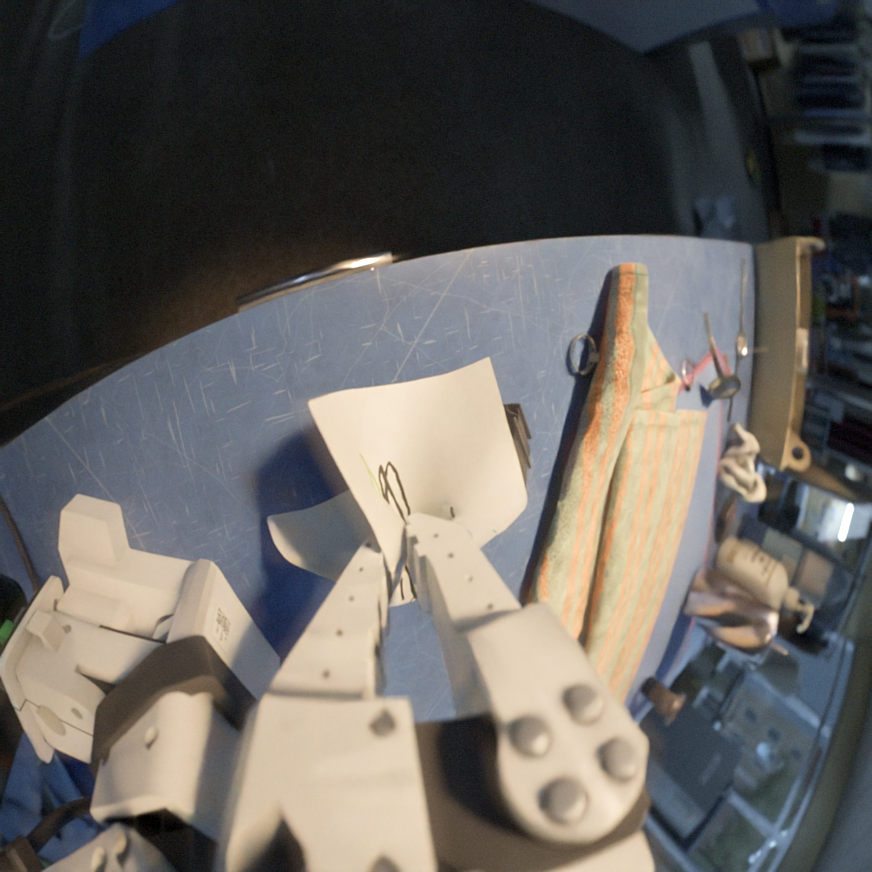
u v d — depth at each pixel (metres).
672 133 1.395
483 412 0.134
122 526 0.111
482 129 1.018
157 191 0.680
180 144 0.673
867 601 1.621
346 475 0.092
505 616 0.067
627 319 0.170
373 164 0.921
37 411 0.607
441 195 1.024
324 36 0.747
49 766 0.081
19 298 0.498
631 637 0.291
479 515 0.122
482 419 0.133
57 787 0.081
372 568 0.090
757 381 0.330
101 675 0.066
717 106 1.572
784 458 0.315
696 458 0.270
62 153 0.466
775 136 1.970
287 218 0.865
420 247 1.039
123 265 0.683
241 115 0.728
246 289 0.865
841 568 1.214
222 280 0.830
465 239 1.089
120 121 0.551
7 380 0.517
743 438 0.294
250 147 0.768
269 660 0.110
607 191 1.280
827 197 1.606
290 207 0.861
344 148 0.876
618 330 0.172
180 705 0.052
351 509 0.150
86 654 0.067
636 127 1.279
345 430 0.109
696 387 0.253
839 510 2.189
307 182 0.862
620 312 0.173
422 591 0.097
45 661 0.052
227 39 0.628
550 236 1.213
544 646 0.053
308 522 0.144
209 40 0.603
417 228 1.021
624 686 0.321
